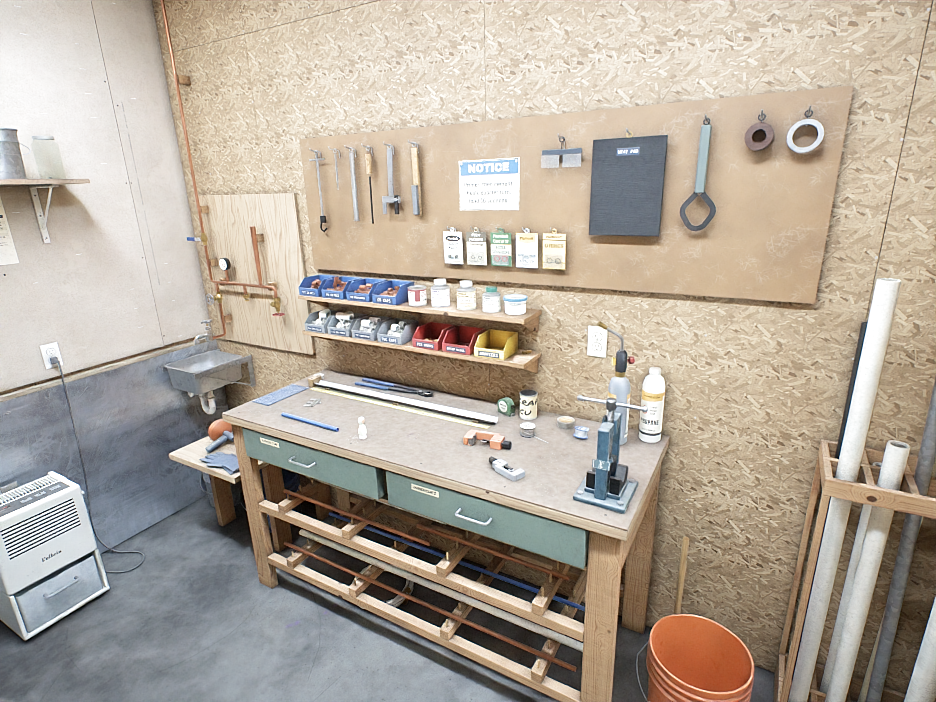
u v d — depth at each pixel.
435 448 1.879
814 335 1.601
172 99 2.761
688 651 1.819
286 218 2.558
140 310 2.788
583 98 1.745
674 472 1.946
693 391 1.829
